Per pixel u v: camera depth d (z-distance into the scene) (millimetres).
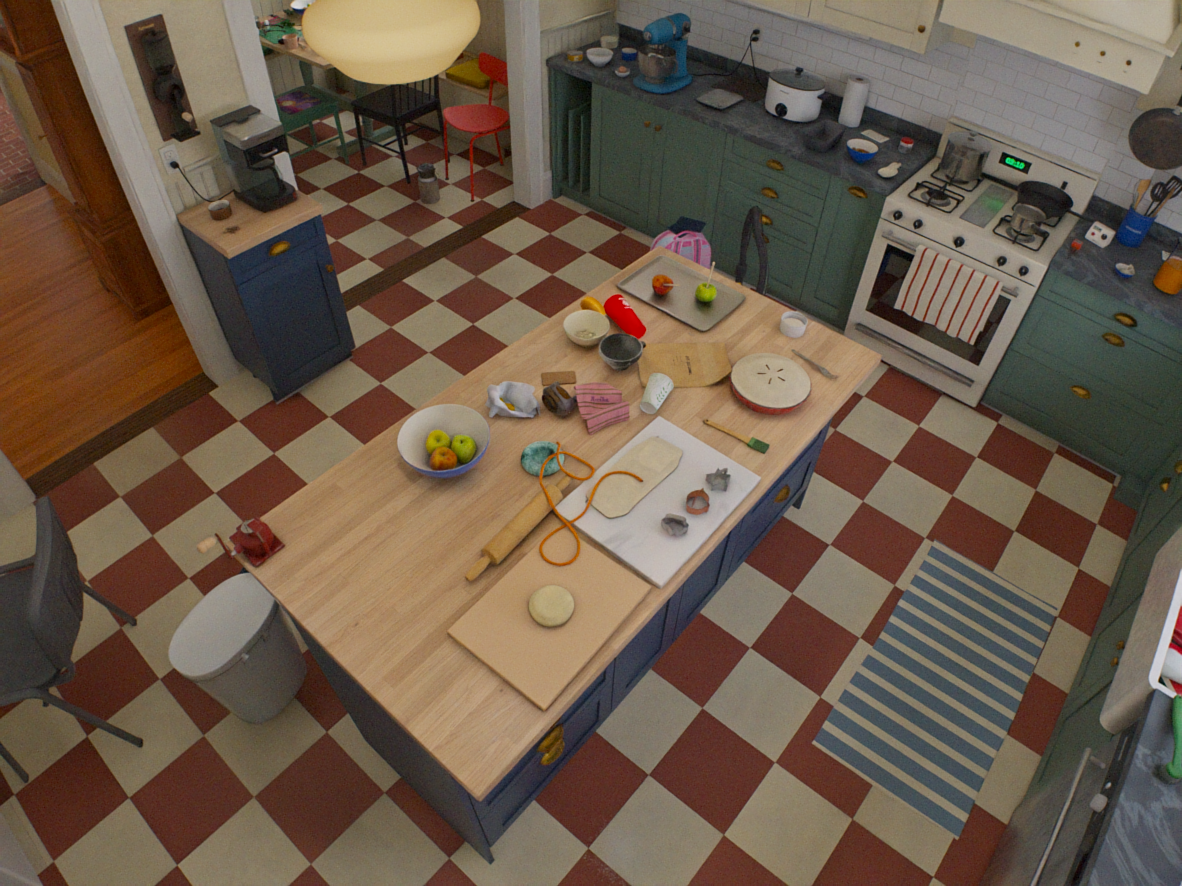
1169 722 1632
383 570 1833
